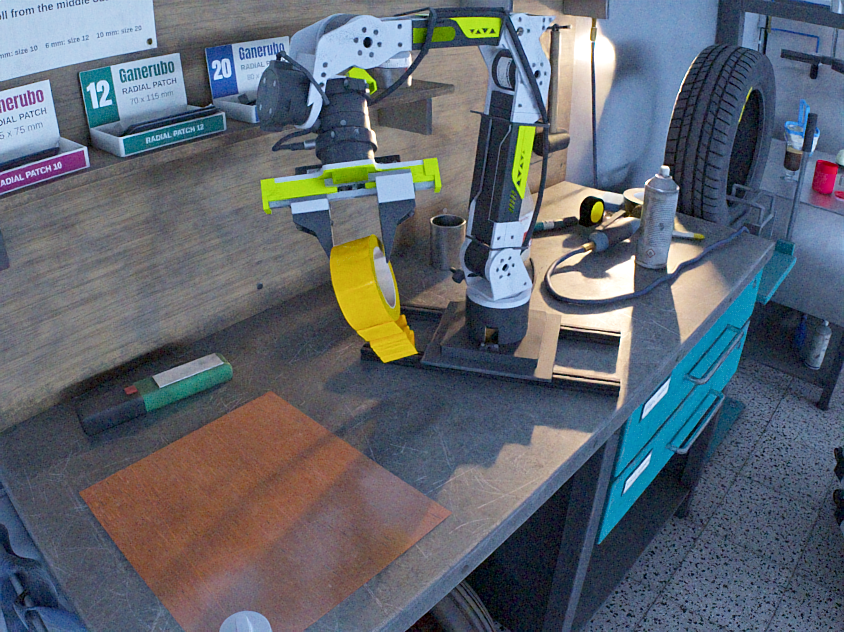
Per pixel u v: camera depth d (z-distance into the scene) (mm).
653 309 1103
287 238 1097
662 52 2023
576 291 1165
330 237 656
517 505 711
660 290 1166
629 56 1854
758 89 1644
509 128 797
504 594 1342
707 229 1436
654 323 1061
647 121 2092
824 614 1424
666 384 1040
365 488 737
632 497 1148
